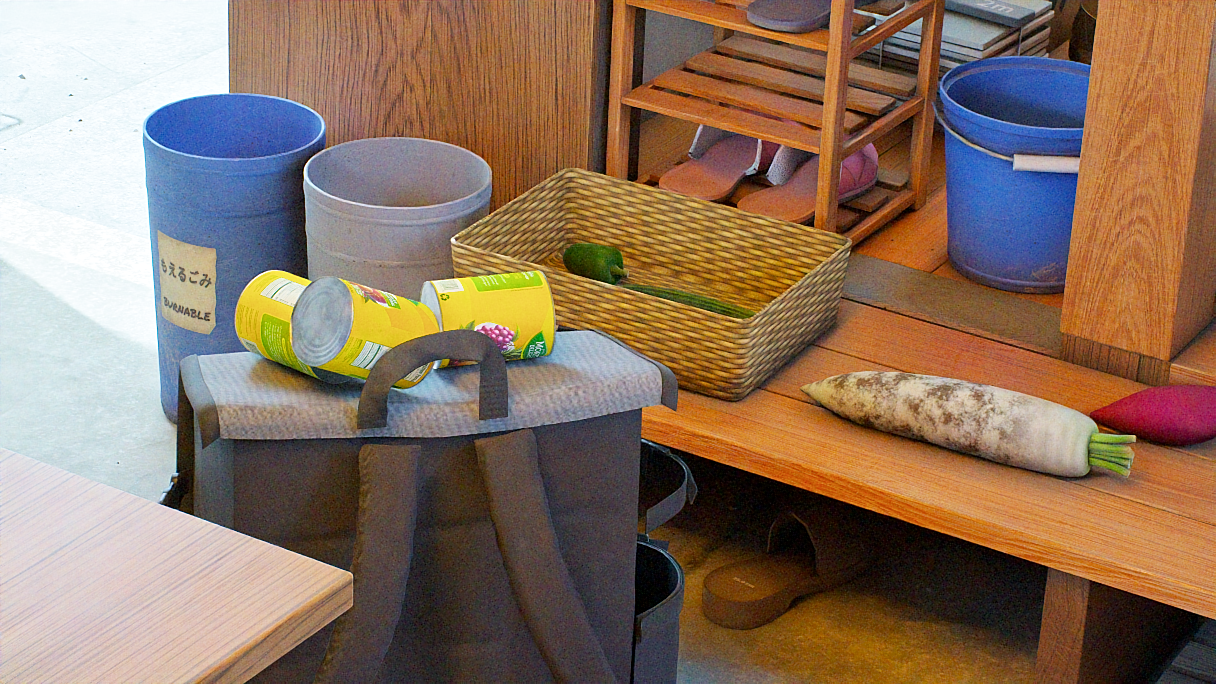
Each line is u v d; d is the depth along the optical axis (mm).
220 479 2510
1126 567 2808
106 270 3935
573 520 2583
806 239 3254
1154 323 3131
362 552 2470
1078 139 3256
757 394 3100
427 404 2498
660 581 2776
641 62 3501
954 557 3337
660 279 3342
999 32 3765
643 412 3052
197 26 4800
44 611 1802
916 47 3779
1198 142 3034
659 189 3328
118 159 4282
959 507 2896
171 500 2600
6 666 1744
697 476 3484
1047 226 3310
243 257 3409
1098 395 3132
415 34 3515
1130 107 3058
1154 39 3018
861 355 3195
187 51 4694
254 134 3555
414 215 3253
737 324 3028
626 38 3406
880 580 3283
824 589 3250
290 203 3408
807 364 3170
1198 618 3232
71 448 3480
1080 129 3245
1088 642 2905
